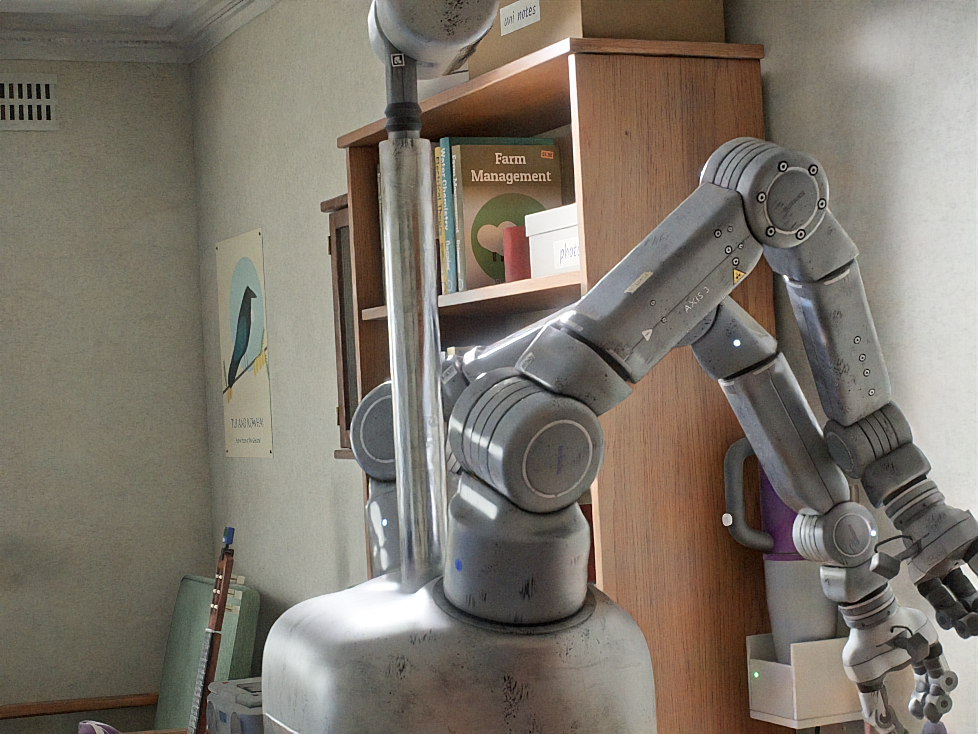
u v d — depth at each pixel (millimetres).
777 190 1776
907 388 2426
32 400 5182
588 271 2548
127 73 5323
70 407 5224
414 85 1921
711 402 2619
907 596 2443
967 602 1933
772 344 1978
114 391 5277
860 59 2487
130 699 5175
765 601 2644
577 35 2624
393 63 1916
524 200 3074
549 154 3095
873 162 2471
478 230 3039
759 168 1770
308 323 4549
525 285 2738
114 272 5288
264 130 4799
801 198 1790
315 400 4525
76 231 5248
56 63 5241
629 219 2577
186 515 5349
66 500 5211
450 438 1787
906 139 2405
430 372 1904
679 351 2601
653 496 2577
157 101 5356
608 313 1751
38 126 5205
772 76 2680
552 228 2789
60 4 4977
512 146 3068
